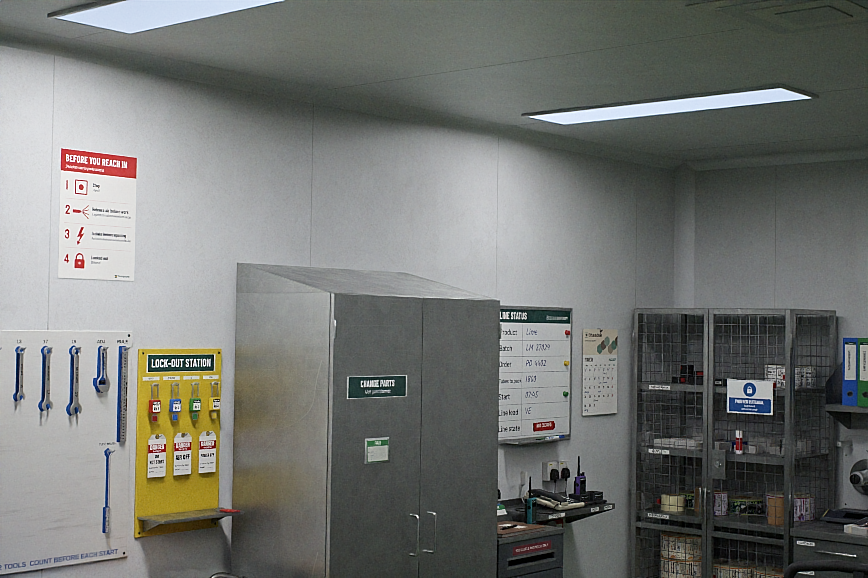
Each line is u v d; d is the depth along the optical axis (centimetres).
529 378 621.1
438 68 473.7
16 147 423.9
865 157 660.1
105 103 449.0
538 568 553.6
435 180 574.8
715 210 713.9
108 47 444.9
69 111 438.5
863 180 660.6
